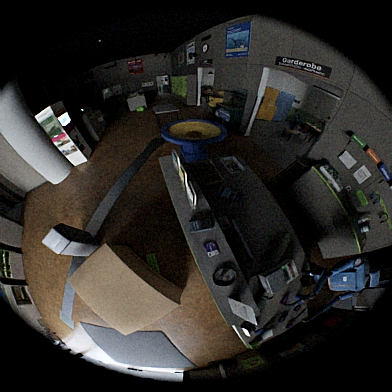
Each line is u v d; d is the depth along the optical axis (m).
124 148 2.848
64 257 1.282
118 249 1.229
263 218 0.851
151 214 1.853
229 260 0.567
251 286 0.568
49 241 0.778
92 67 2.656
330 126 0.913
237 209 0.898
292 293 0.574
